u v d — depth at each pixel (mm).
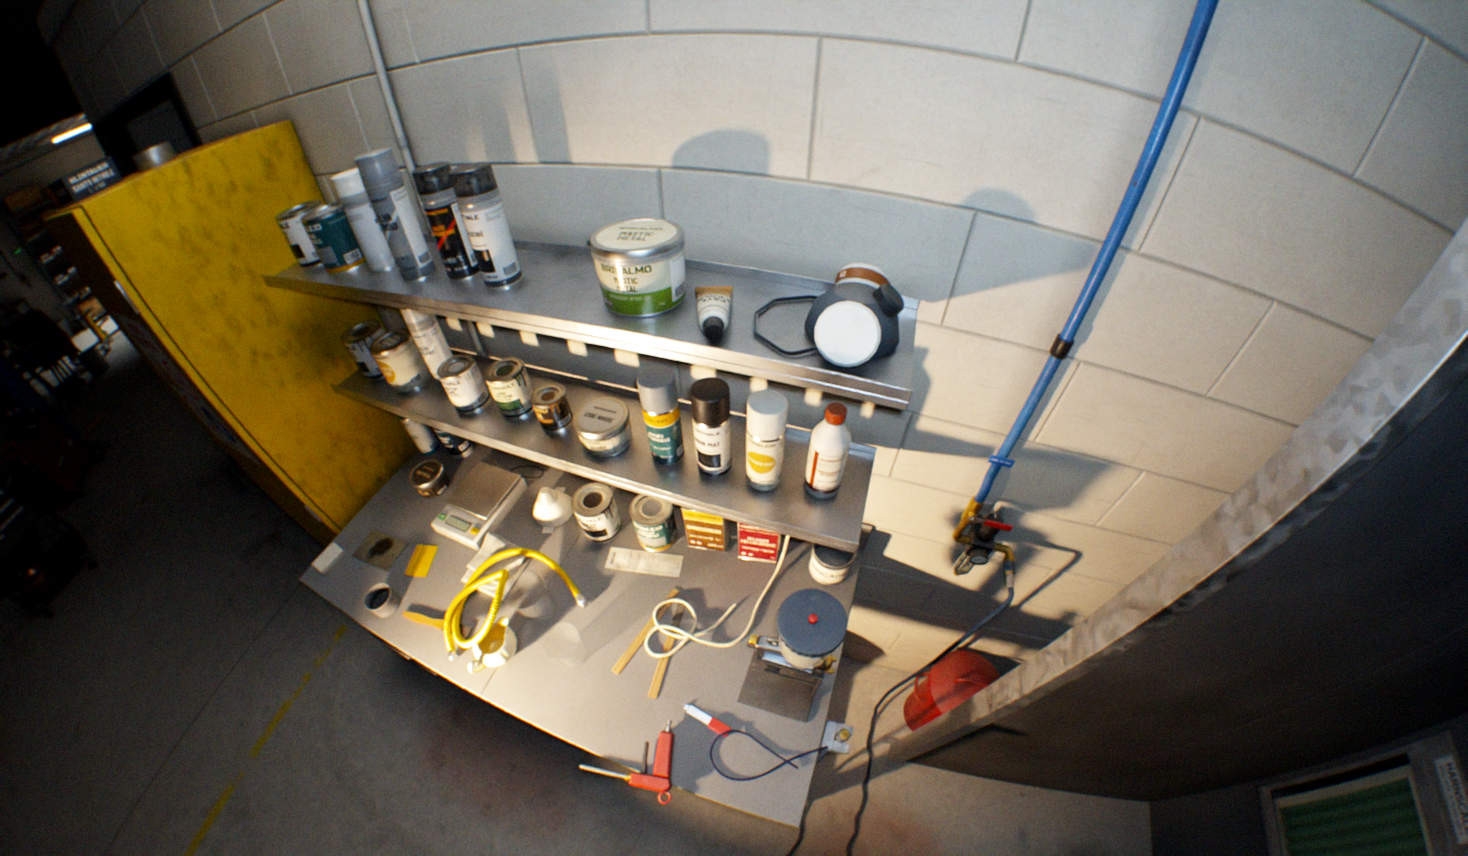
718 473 861
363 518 1197
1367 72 283
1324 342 506
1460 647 369
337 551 1086
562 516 1240
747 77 553
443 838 1245
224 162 651
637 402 1020
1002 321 694
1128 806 1371
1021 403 786
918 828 1388
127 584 1644
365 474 1241
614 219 768
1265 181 419
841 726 912
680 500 830
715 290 692
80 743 1025
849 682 1786
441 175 609
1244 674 575
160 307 612
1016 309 673
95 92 796
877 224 652
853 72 515
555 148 696
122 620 1498
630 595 1106
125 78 736
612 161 691
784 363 547
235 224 720
